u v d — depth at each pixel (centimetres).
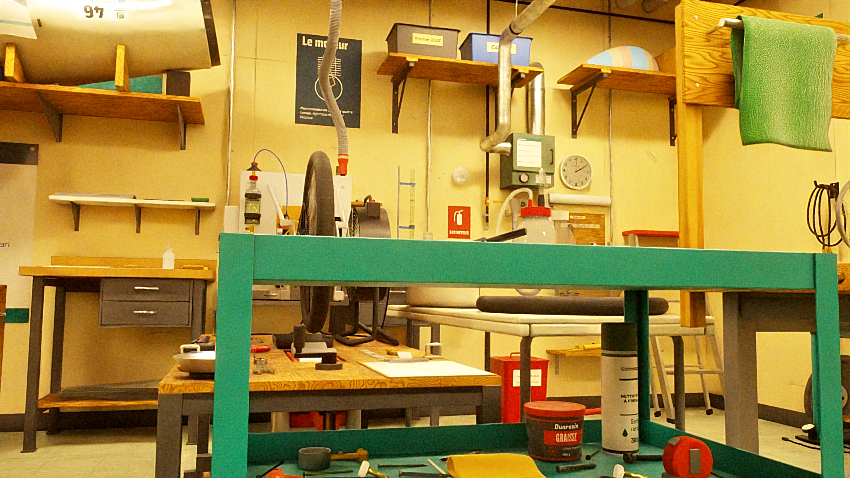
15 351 384.7
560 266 82.5
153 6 353.7
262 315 421.7
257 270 73.0
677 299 500.4
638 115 503.0
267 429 396.0
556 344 472.4
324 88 256.7
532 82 470.3
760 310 132.0
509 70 416.2
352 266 75.8
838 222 338.1
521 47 436.1
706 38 149.8
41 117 396.9
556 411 117.1
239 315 71.8
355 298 226.3
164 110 388.7
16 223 389.0
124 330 400.4
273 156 430.5
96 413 392.7
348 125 444.7
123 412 396.5
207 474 235.9
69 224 396.7
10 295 385.4
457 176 457.9
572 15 494.5
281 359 169.1
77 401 351.2
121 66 352.1
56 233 394.6
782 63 144.6
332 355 147.7
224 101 425.0
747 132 141.6
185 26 358.6
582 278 83.1
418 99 458.8
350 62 448.1
